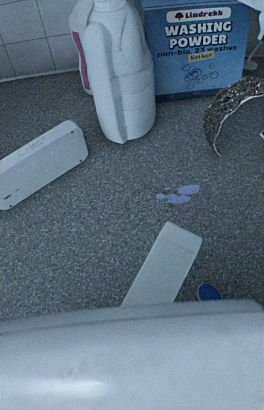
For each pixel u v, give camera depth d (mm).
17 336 61
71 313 68
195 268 525
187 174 623
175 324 60
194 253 230
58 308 509
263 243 535
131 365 55
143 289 222
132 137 670
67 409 53
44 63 807
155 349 56
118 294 514
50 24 722
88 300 512
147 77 585
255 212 567
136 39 507
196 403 53
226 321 60
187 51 633
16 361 56
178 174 624
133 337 58
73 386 54
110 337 58
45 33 740
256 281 502
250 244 537
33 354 56
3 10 682
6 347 58
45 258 557
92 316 65
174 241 233
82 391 53
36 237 580
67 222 591
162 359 55
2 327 65
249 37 762
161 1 570
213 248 540
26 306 514
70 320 64
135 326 60
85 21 609
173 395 53
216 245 542
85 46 502
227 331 58
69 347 57
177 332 58
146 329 59
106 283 525
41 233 583
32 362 55
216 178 612
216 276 514
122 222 581
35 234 583
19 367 55
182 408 53
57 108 754
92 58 512
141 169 638
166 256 229
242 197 586
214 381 54
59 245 568
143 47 543
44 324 64
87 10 594
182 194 600
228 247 538
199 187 605
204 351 55
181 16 571
